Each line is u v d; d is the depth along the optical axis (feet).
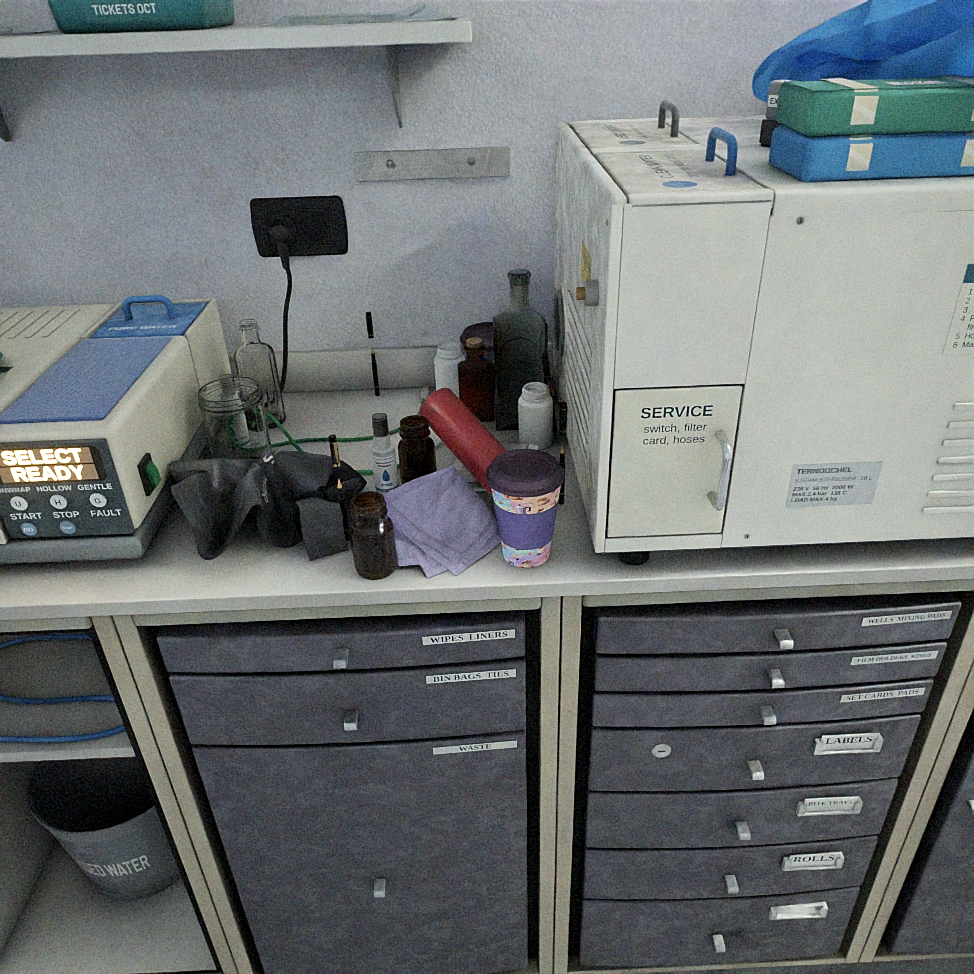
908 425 2.590
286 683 3.090
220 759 3.324
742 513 2.747
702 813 3.577
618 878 3.835
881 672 3.174
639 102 3.670
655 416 2.540
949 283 2.349
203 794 3.594
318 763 3.328
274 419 3.635
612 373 2.463
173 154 3.721
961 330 2.424
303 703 3.146
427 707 3.184
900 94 2.162
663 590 2.903
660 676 3.146
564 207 3.299
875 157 2.237
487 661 3.114
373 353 4.121
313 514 2.983
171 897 4.688
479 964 4.176
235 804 3.473
